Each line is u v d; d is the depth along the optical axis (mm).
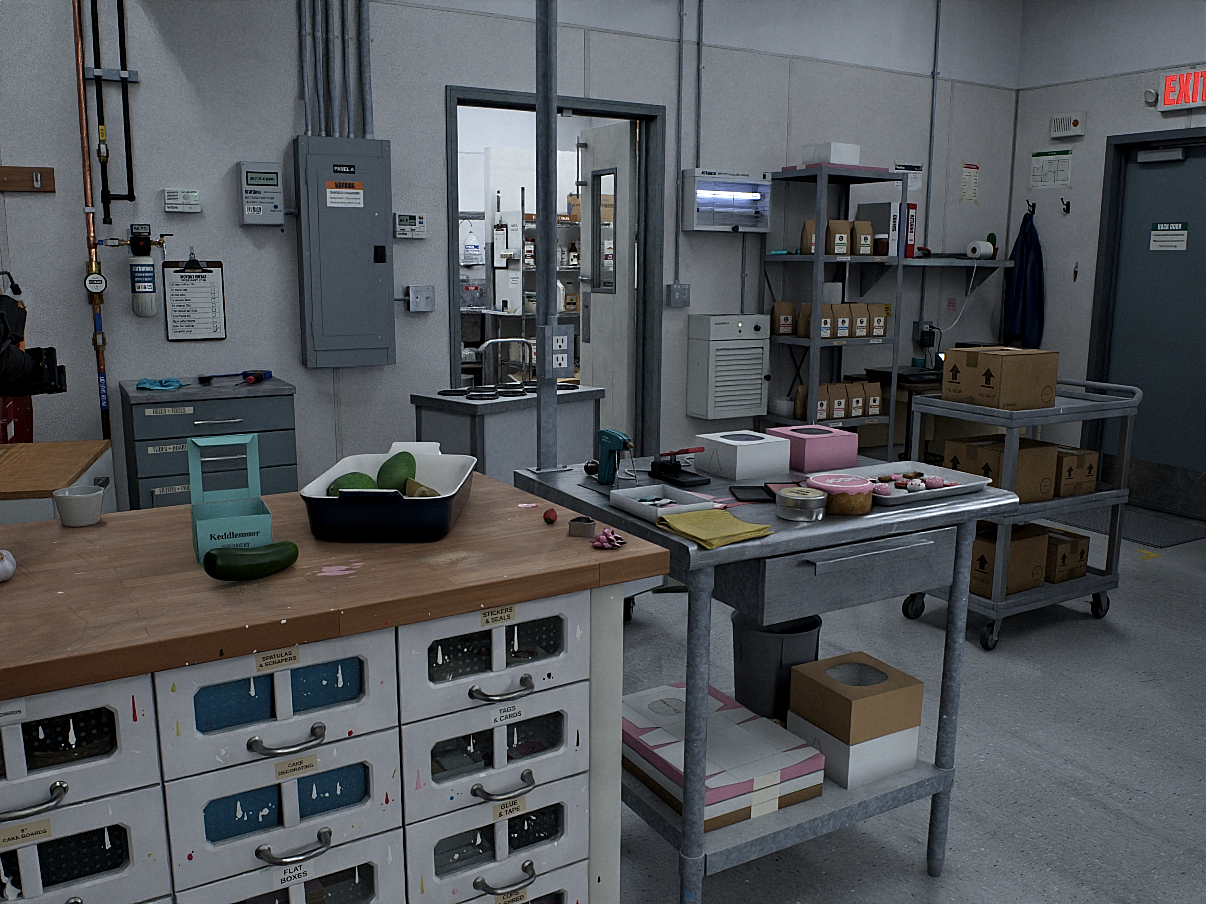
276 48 3976
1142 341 5645
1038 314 6075
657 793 2087
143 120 3784
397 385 4463
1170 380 5520
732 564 1867
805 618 2494
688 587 1777
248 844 1308
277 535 1640
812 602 1844
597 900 1650
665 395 5177
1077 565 3886
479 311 7779
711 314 5186
